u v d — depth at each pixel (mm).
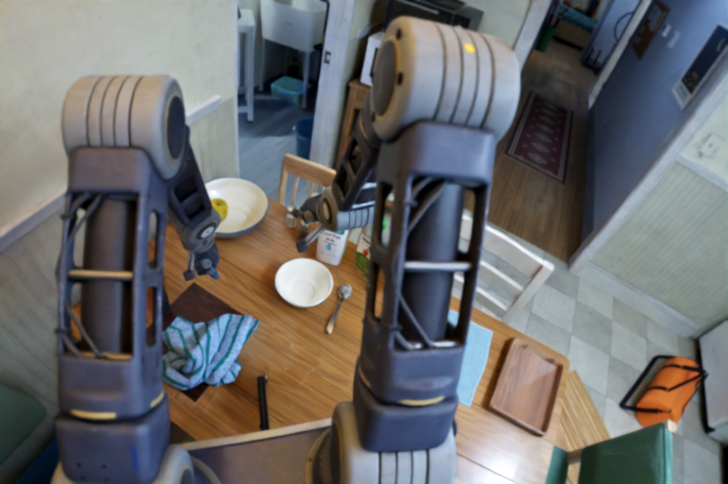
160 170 318
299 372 1015
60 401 260
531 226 2794
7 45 559
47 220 826
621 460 954
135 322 282
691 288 2132
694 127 1608
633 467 896
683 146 1690
